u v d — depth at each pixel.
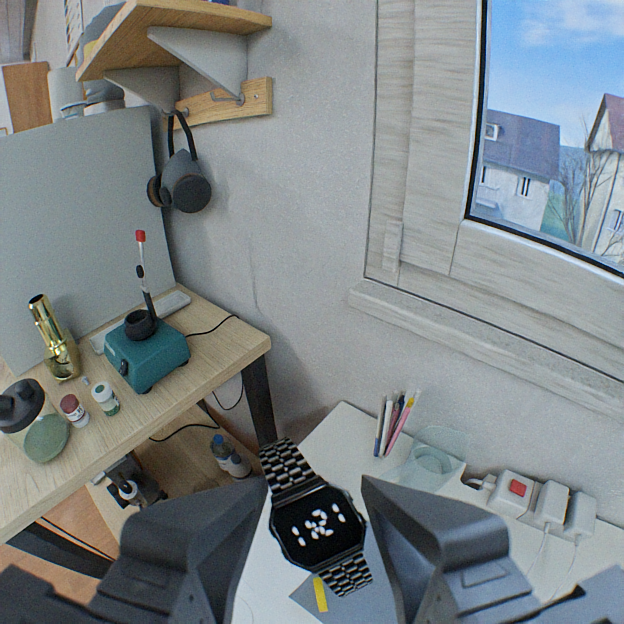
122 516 0.699
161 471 0.871
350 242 0.407
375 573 0.294
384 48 0.248
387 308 0.368
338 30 0.259
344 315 0.475
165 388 0.447
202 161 0.521
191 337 0.558
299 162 0.394
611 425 0.252
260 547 0.327
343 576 0.091
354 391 0.545
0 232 0.329
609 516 0.280
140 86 0.396
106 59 0.282
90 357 0.492
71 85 0.533
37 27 1.084
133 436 0.370
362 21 0.238
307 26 0.274
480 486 0.411
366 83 0.282
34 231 0.387
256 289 0.590
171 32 0.242
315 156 0.374
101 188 0.475
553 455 0.328
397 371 0.458
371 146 0.321
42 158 0.348
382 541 0.088
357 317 0.460
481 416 0.390
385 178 0.336
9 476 0.253
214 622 0.052
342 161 0.354
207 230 0.610
